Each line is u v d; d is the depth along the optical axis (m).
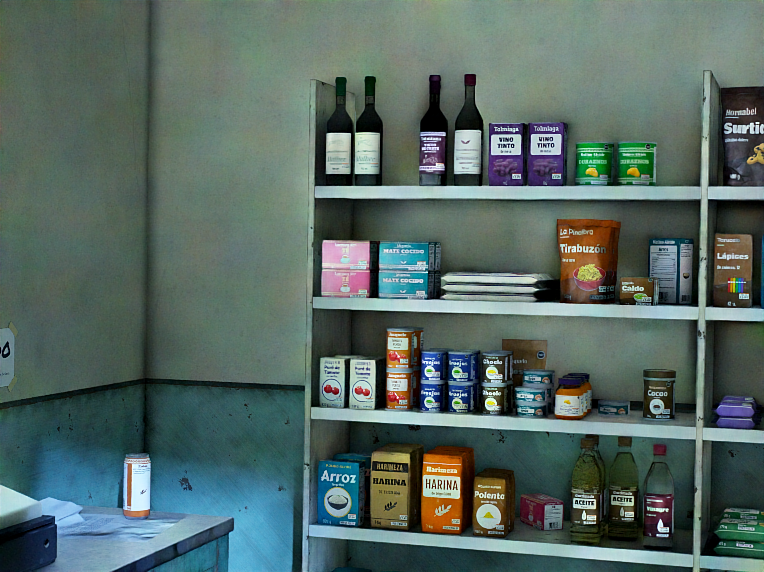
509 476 3.692
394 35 4.020
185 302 4.229
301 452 4.121
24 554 2.724
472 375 3.665
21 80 3.565
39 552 2.778
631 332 3.828
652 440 3.813
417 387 3.782
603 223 3.569
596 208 3.852
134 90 4.162
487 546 3.608
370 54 4.043
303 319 4.115
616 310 3.501
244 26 4.160
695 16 3.766
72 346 3.843
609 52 3.836
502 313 3.589
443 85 3.979
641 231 3.816
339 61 4.072
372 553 4.059
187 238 4.224
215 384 4.201
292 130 4.118
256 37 4.149
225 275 4.188
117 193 4.074
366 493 3.853
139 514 3.357
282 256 4.132
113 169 4.047
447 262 3.981
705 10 3.758
